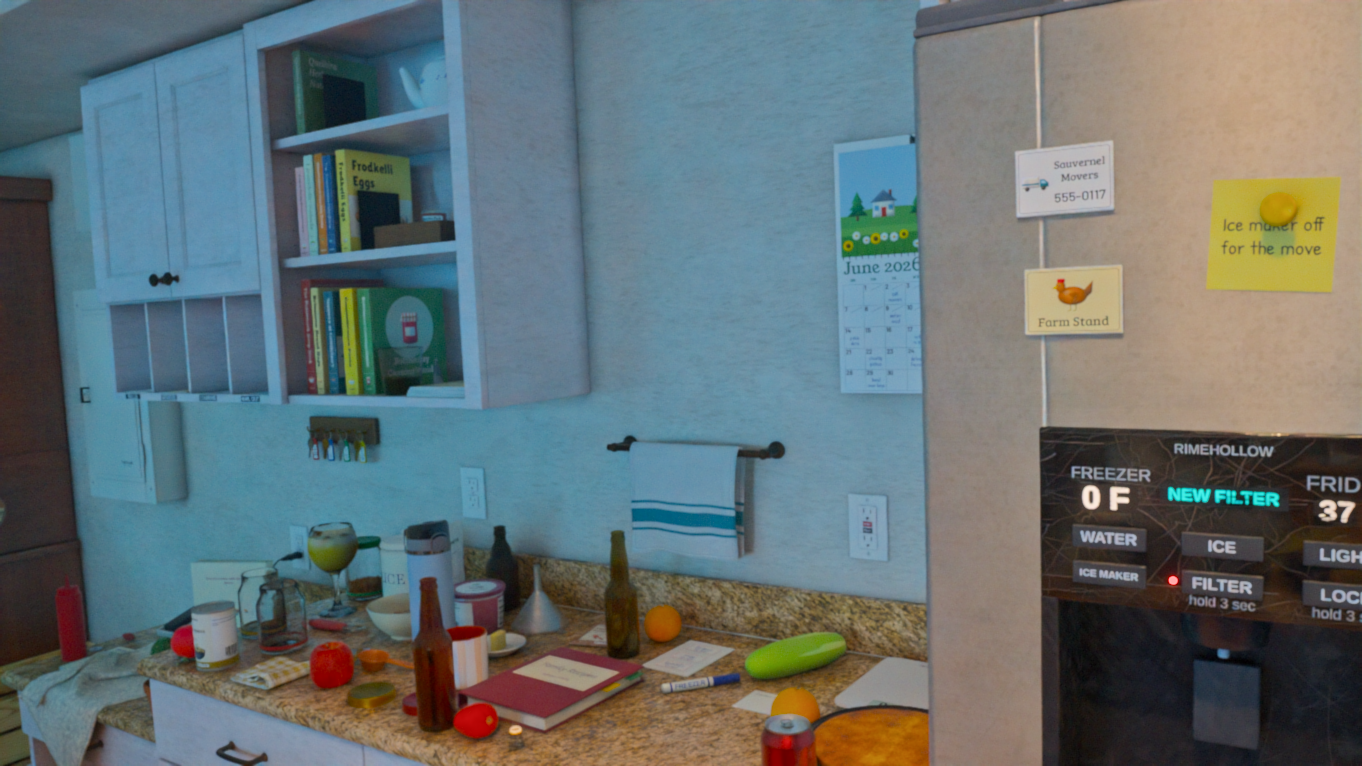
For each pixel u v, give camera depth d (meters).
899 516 1.681
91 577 3.197
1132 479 0.713
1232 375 0.675
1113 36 0.696
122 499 2.856
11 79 2.359
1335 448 0.643
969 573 0.787
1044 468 0.746
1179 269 0.687
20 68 2.268
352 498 2.445
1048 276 0.730
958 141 0.761
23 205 3.070
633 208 1.917
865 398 1.695
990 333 0.762
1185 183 0.680
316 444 2.450
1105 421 0.722
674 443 1.915
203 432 2.770
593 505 2.036
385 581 2.077
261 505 2.652
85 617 3.227
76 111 2.739
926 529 0.806
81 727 2.014
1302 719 0.753
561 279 1.930
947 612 0.800
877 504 1.696
